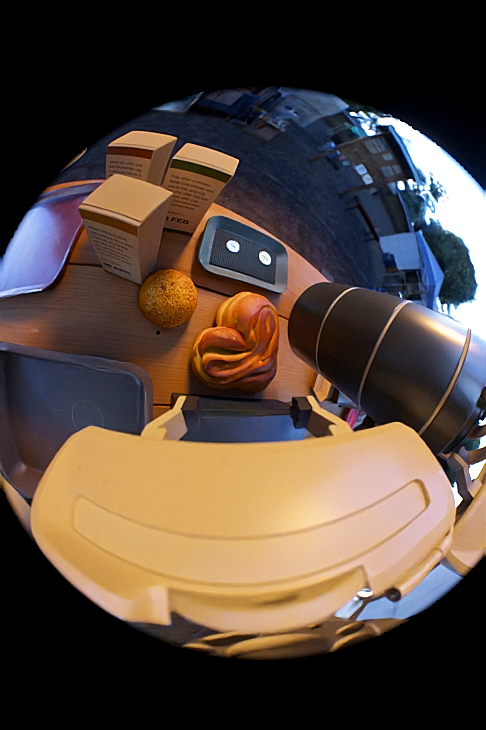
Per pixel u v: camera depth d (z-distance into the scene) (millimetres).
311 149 1256
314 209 1539
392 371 91
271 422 200
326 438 67
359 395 129
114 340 138
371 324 108
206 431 146
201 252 169
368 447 60
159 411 187
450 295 7840
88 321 110
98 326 120
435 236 6184
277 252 258
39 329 56
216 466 51
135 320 151
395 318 93
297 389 358
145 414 132
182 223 133
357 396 133
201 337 192
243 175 825
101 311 119
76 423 105
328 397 462
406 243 3396
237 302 199
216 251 191
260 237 223
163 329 177
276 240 238
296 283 309
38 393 60
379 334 102
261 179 965
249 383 226
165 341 181
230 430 164
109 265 94
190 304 167
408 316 86
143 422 140
